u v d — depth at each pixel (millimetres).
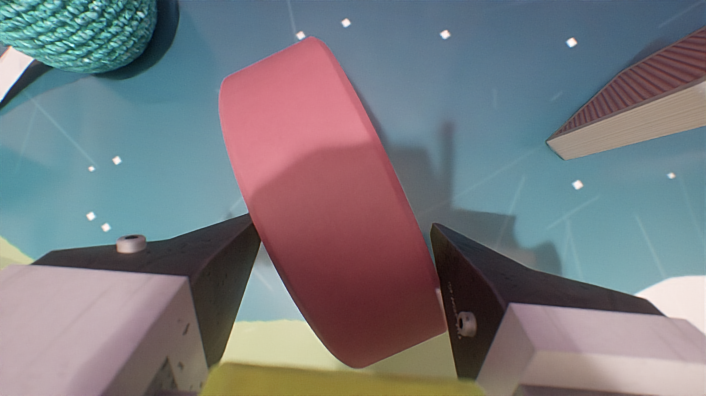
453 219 188
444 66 192
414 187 190
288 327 191
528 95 188
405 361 187
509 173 187
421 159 191
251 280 194
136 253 75
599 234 183
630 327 62
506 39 190
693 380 58
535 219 186
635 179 183
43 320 54
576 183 185
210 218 197
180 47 202
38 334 51
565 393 59
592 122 150
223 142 198
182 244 83
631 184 183
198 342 73
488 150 188
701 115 108
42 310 56
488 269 83
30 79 207
